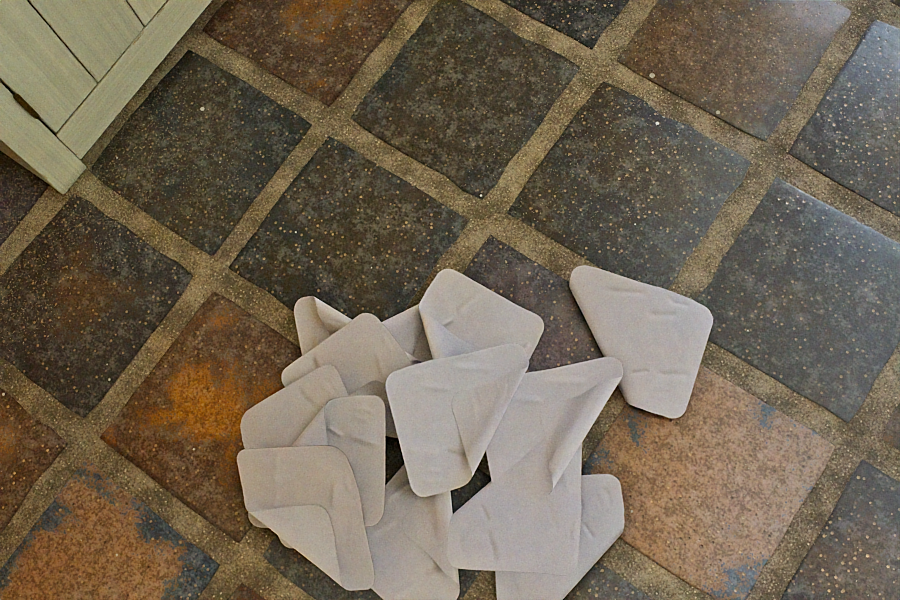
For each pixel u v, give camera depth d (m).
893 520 1.119
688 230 1.247
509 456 1.169
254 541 1.193
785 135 1.272
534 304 1.240
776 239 1.231
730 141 1.278
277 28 1.400
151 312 1.293
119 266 1.317
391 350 1.195
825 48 1.301
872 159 1.248
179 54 1.407
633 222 1.258
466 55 1.354
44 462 1.248
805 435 1.157
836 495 1.136
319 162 1.331
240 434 1.231
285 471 1.152
